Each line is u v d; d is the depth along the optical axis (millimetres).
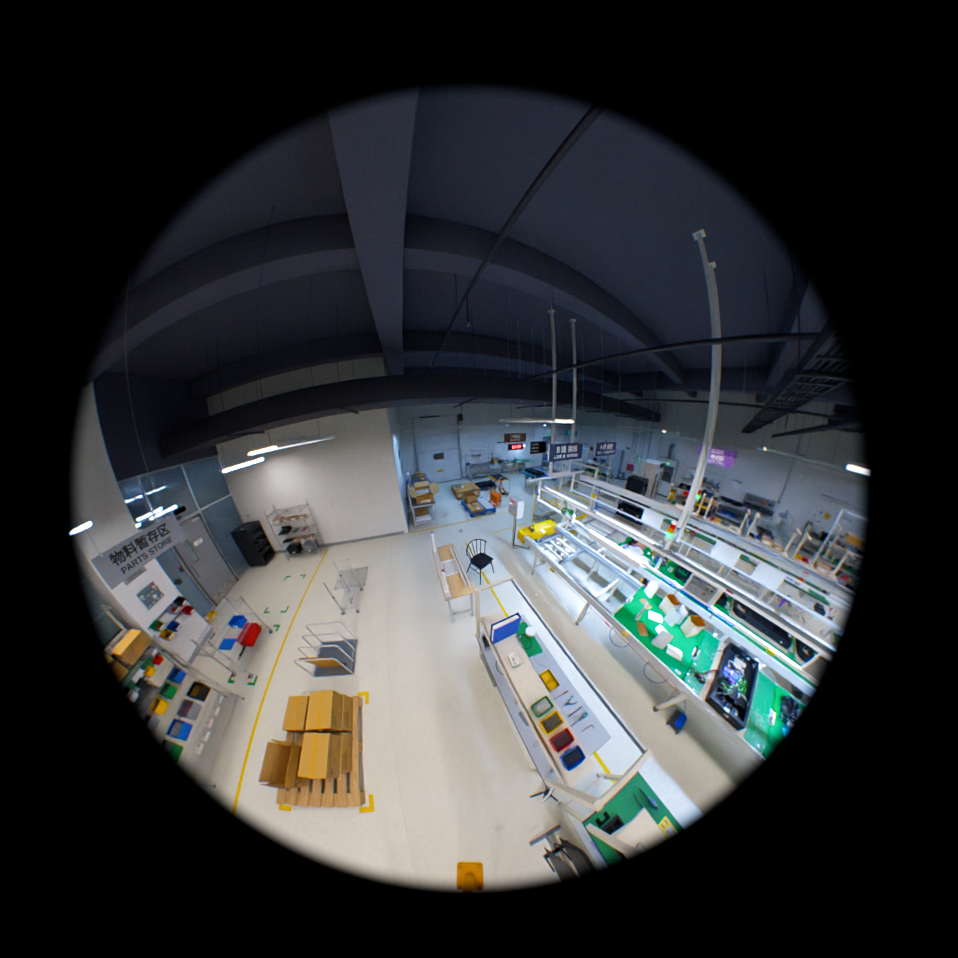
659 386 4236
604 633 2036
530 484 8344
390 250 784
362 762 689
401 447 8676
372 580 3464
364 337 2907
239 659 1098
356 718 1072
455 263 1153
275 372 2469
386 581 3467
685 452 5353
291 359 2473
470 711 1360
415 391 2798
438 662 1977
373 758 757
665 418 5958
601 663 1632
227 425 1688
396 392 2698
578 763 382
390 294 1332
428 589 3310
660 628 1293
